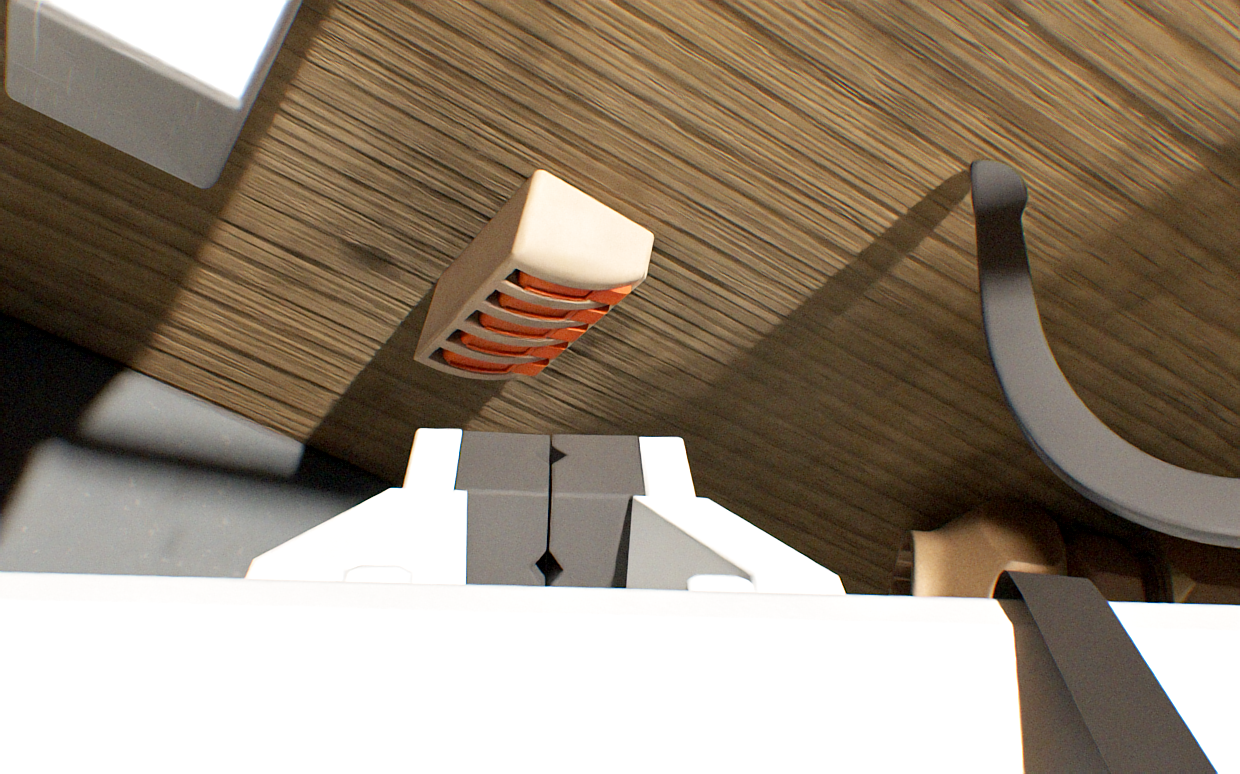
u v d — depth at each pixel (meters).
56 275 0.232
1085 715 0.079
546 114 0.183
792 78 0.171
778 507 0.258
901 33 0.163
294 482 0.259
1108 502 0.149
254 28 0.105
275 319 0.233
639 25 0.168
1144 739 0.077
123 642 0.085
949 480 0.241
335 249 0.214
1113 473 0.150
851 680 0.087
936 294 0.201
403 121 0.189
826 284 0.203
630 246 0.195
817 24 0.164
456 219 0.204
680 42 0.169
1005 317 0.162
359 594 0.093
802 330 0.212
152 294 0.232
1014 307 0.163
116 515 0.237
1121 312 0.197
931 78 0.168
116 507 0.238
